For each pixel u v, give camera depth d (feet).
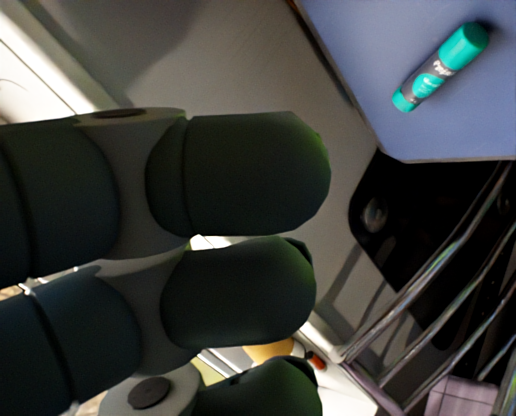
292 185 0.265
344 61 1.562
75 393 0.305
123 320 0.316
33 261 0.249
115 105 1.409
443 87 1.461
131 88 1.568
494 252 2.225
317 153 0.276
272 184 0.264
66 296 0.307
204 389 0.369
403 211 2.694
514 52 1.264
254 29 1.932
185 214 0.277
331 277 2.352
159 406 0.351
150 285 0.327
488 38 1.234
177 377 0.377
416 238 2.813
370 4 1.350
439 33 1.322
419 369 3.020
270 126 0.271
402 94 1.460
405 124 1.661
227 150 0.266
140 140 0.267
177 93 1.692
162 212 0.276
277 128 0.271
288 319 0.329
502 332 4.002
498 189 2.081
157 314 0.334
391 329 2.765
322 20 1.472
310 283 0.340
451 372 3.347
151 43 1.612
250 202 0.268
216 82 1.810
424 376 3.070
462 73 1.390
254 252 0.334
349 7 1.390
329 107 2.286
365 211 2.438
